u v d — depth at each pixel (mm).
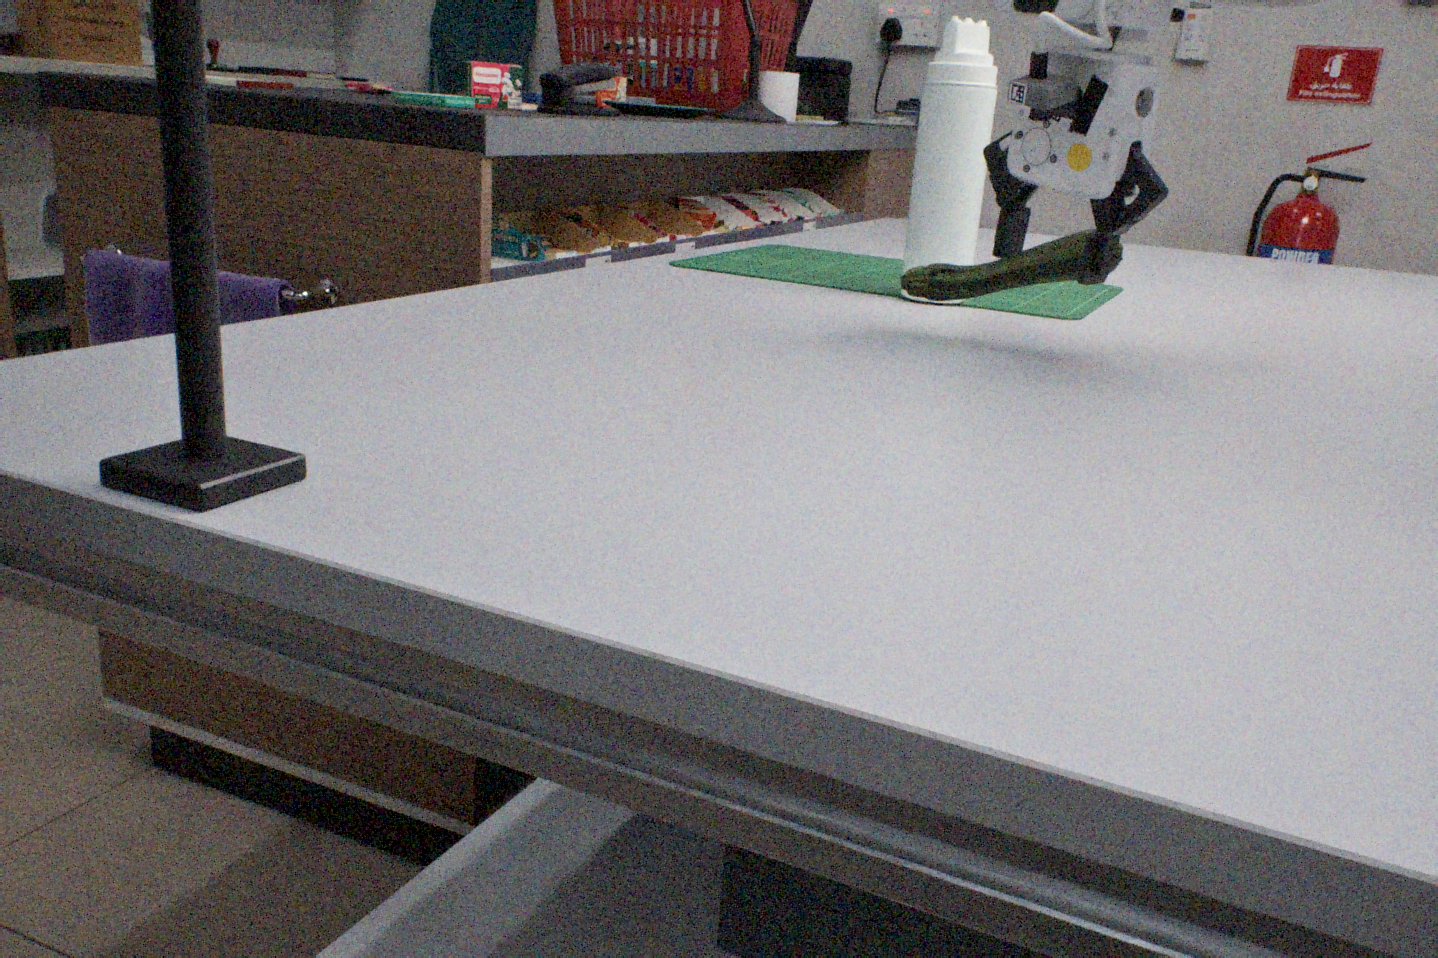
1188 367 969
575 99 2027
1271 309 1329
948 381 855
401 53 3464
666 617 434
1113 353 1006
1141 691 405
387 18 3455
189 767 1642
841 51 2942
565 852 1160
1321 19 2519
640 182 1776
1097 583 498
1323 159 2483
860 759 380
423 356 811
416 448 610
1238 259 1838
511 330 918
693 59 2133
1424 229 2534
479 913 1067
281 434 616
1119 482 641
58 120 1421
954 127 1136
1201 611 477
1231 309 1308
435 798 1437
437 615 444
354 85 1641
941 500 589
